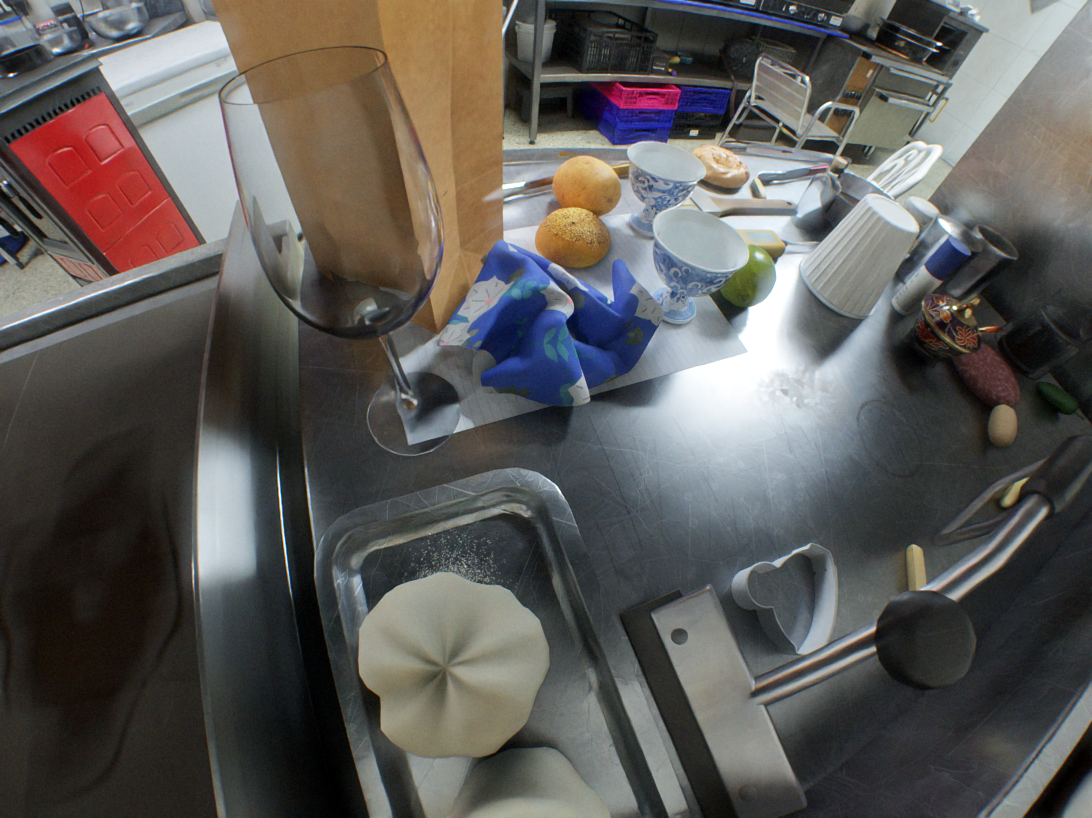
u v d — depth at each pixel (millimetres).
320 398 302
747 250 298
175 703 186
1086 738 136
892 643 142
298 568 265
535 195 449
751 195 499
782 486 292
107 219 678
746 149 567
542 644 151
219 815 110
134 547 229
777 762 171
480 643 141
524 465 288
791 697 217
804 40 2132
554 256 372
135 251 770
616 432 305
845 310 393
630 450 299
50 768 153
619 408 315
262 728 155
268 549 231
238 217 289
